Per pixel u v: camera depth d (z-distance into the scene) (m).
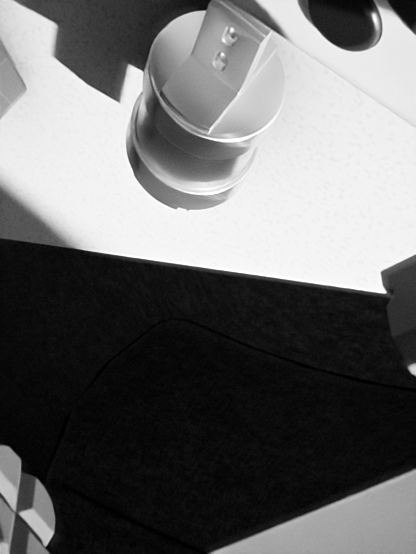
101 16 0.278
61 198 0.354
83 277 2.235
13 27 0.305
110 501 0.685
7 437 3.230
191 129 0.234
